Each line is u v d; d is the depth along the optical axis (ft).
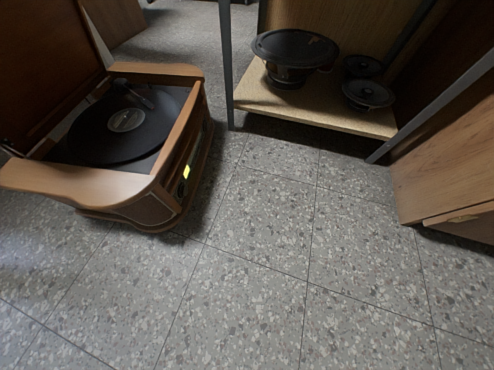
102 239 1.514
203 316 1.220
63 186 0.966
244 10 5.009
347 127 1.665
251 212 1.642
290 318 1.210
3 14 0.854
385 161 1.959
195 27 4.290
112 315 1.223
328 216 1.614
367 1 1.790
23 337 1.152
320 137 2.172
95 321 1.204
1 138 0.983
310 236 1.517
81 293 1.295
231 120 2.081
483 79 1.182
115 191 0.947
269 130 2.247
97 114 1.436
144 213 1.193
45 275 1.360
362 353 1.105
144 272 1.373
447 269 1.361
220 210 1.656
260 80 2.134
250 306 1.250
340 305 1.247
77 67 1.376
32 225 1.583
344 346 1.125
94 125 1.361
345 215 1.618
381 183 1.802
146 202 1.102
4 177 1.002
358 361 1.085
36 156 1.197
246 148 2.082
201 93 1.753
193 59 3.346
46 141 1.247
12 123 1.042
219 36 3.957
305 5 1.975
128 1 3.671
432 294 1.272
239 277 1.351
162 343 1.141
